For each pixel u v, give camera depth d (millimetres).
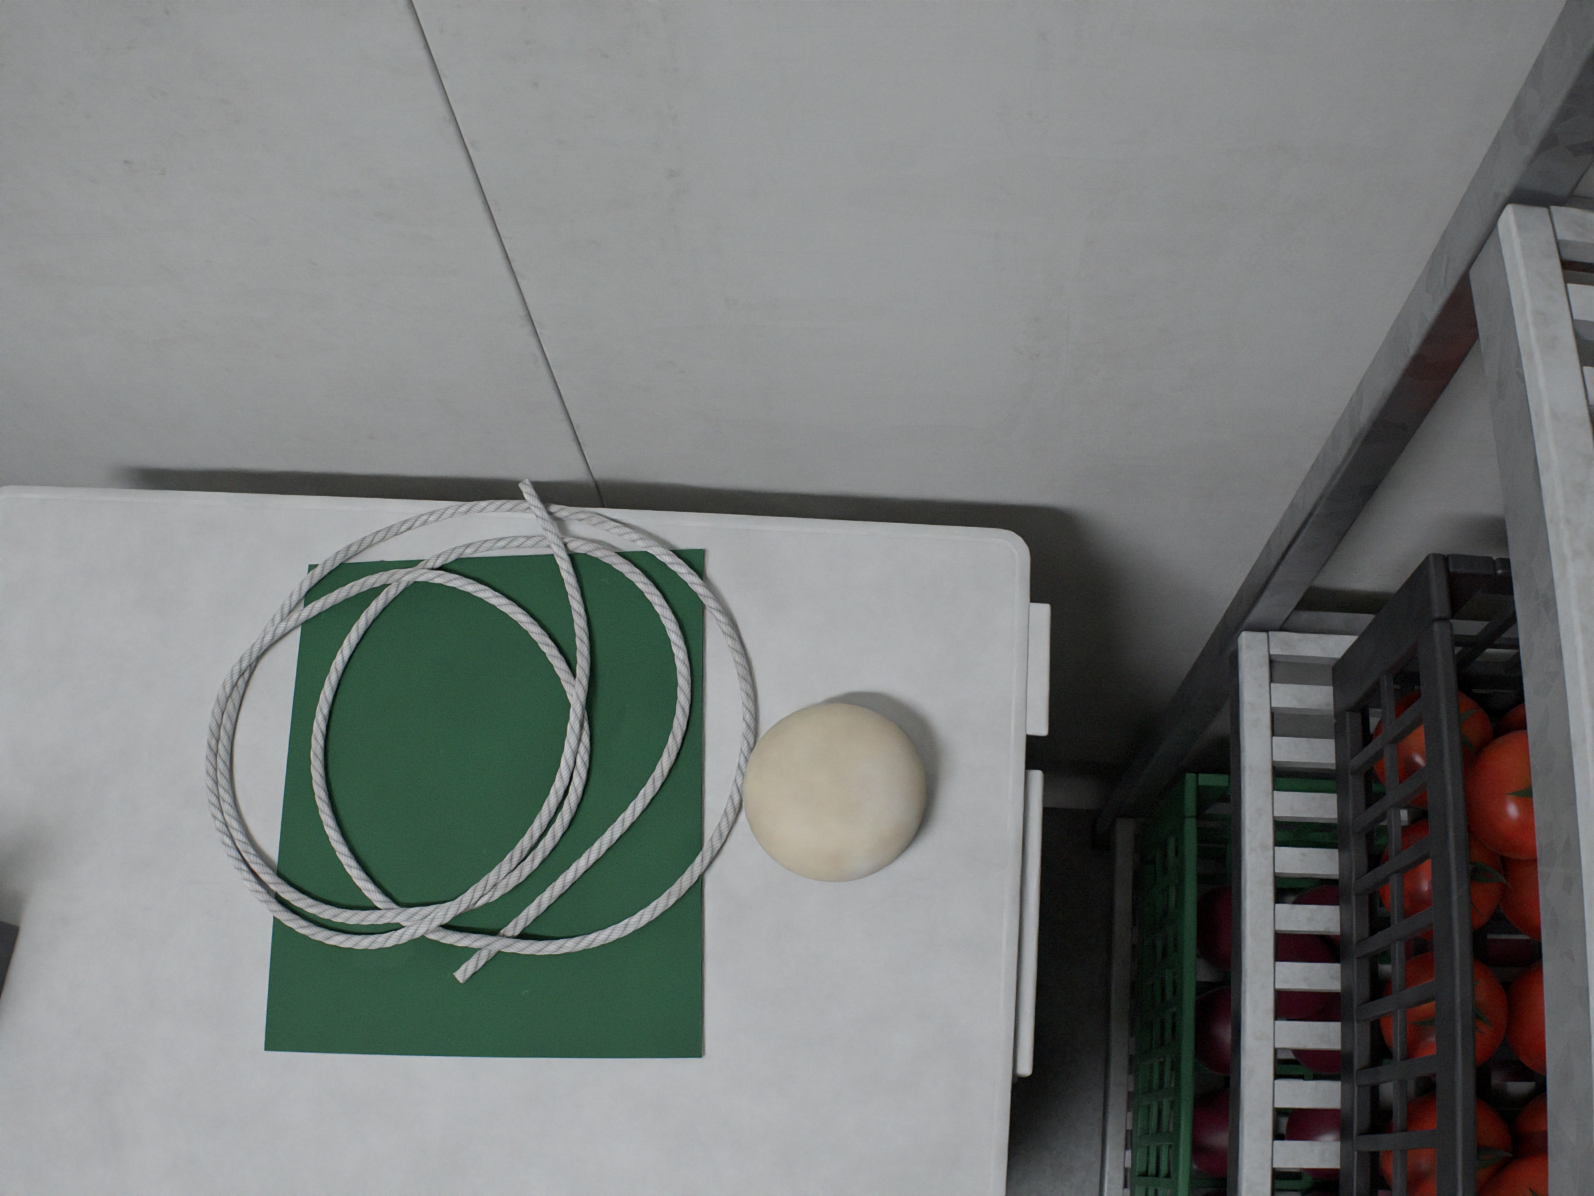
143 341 746
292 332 730
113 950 678
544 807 686
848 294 666
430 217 629
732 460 834
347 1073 652
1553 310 421
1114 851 1233
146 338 743
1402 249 589
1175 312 654
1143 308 654
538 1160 634
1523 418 429
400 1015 657
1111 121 536
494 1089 647
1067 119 538
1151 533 879
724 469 846
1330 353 672
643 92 543
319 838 691
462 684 718
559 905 674
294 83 545
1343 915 729
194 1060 656
